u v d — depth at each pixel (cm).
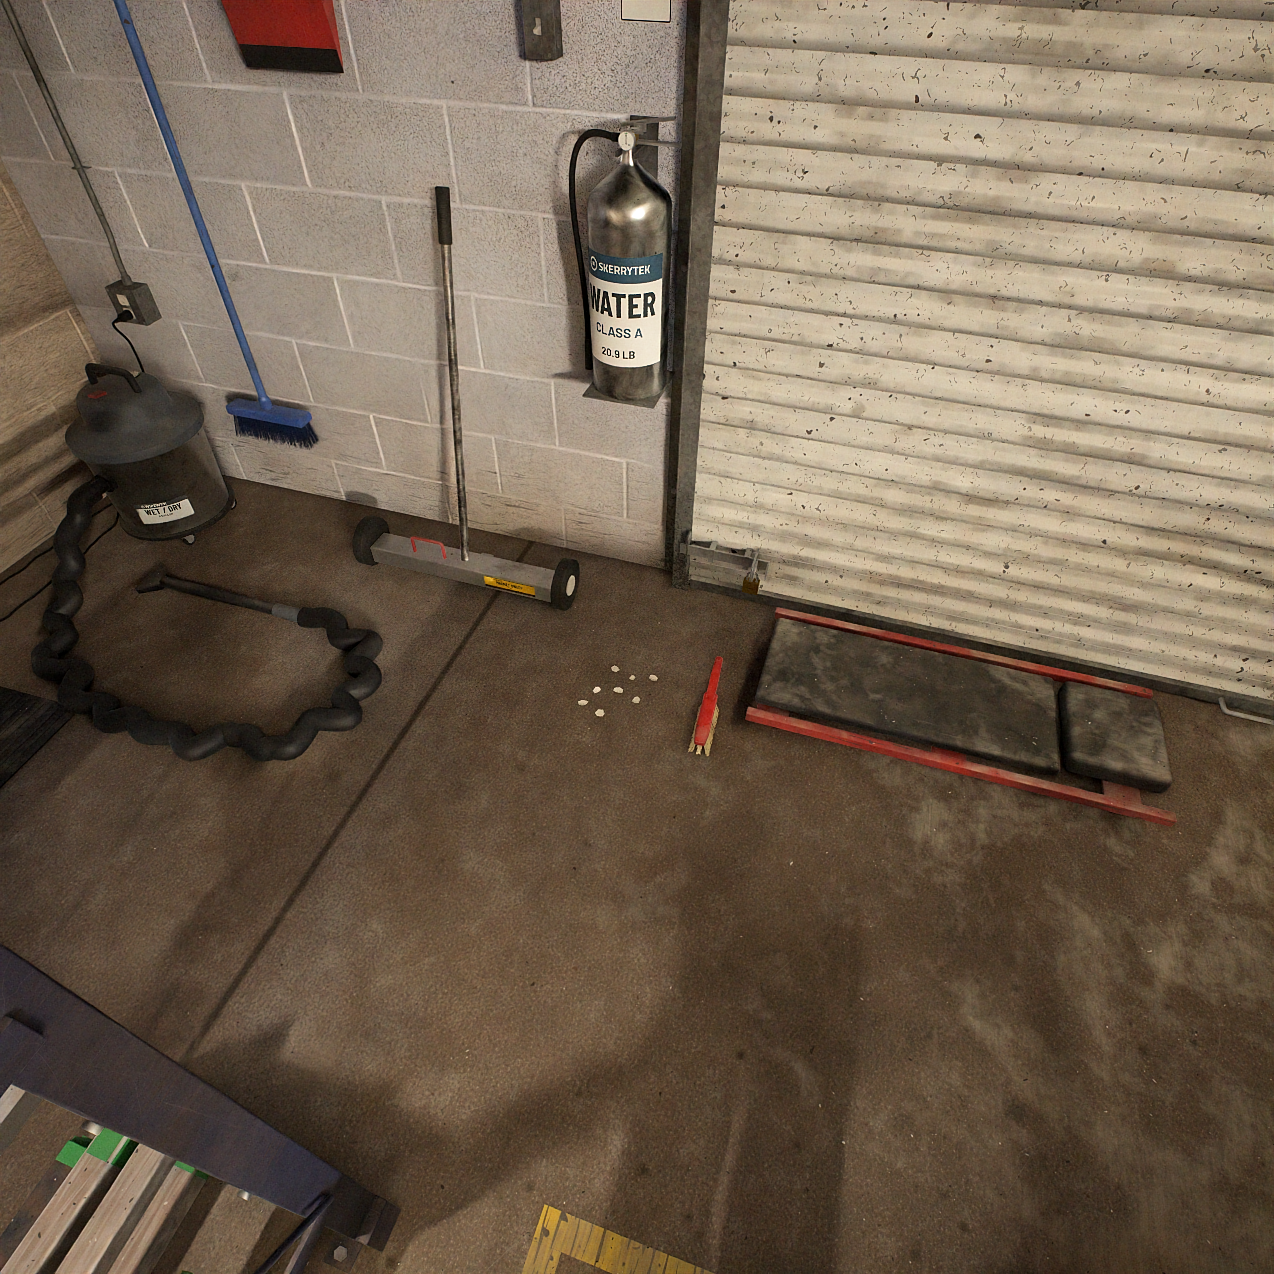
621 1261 119.0
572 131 158.2
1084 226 139.0
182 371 241.3
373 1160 128.1
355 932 155.5
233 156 185.3
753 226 155.7
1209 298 140.4
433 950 153.1
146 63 167.6
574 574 220.2
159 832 171.1
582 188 165.5
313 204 187.6
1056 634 200.5
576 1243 120.5
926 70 130.7
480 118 162.0
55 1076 53.3
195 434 224.3
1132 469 166.6
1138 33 119.0
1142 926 157.2
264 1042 140.9
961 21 124.7
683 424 189.7
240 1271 117.7
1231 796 179.2
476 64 155.0
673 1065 138.7
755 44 135.3
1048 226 140.8
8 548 233.2
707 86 139.1
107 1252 80.3
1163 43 118.2
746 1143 130.2
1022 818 174.9
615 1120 132.6
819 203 150.0
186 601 224.2
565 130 158.5
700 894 161.8
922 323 157.9
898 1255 119.6
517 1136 130.8
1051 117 129.2
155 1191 85.8
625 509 224.3
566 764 184.7
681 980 149.3
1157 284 141.6
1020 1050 140.6
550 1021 143.9
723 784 181.0
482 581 223.3
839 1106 134.2
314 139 176.3
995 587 198.1
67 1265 78.9
